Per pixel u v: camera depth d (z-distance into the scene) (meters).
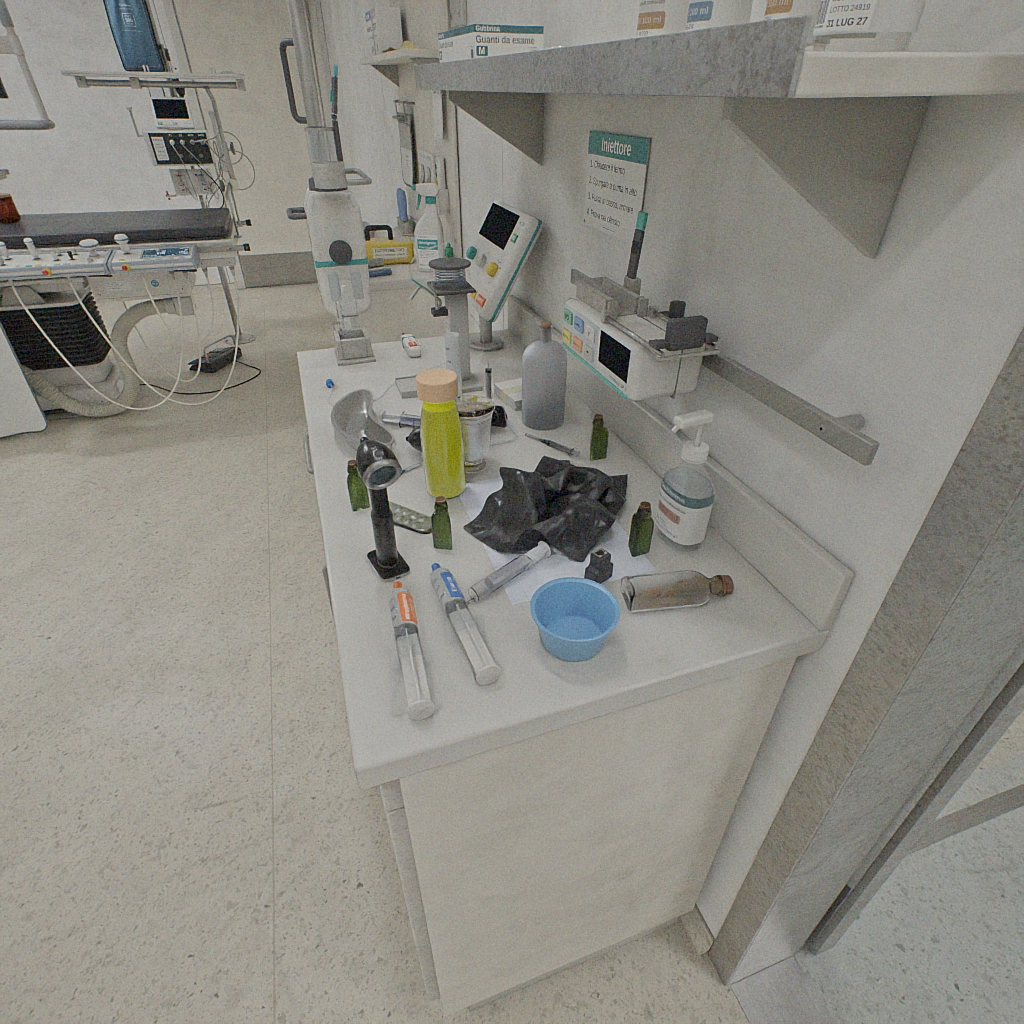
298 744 1.599
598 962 1.206
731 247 0.773
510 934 0.948
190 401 3.338
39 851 1.380
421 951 0.920
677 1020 1.134
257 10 4.279
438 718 0.621
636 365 0.739
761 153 0.491
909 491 0.598
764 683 0.764
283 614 1.992
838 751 0.752
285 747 1.591
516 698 0.642
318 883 1.322
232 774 1.530
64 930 1.253
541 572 0.809
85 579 2.132
